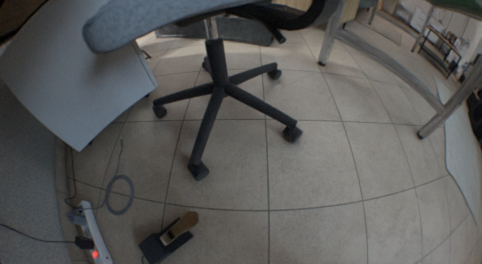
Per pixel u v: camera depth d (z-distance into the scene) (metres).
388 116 0.561
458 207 0.256
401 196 0.375
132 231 0.361
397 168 0.432
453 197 0.297
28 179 0.191
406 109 0.586
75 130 0.411
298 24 0.158
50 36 0.164
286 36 0.926
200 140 0.420
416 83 0.390
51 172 0.348
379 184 0.412
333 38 0.588
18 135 0.184
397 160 0.449
